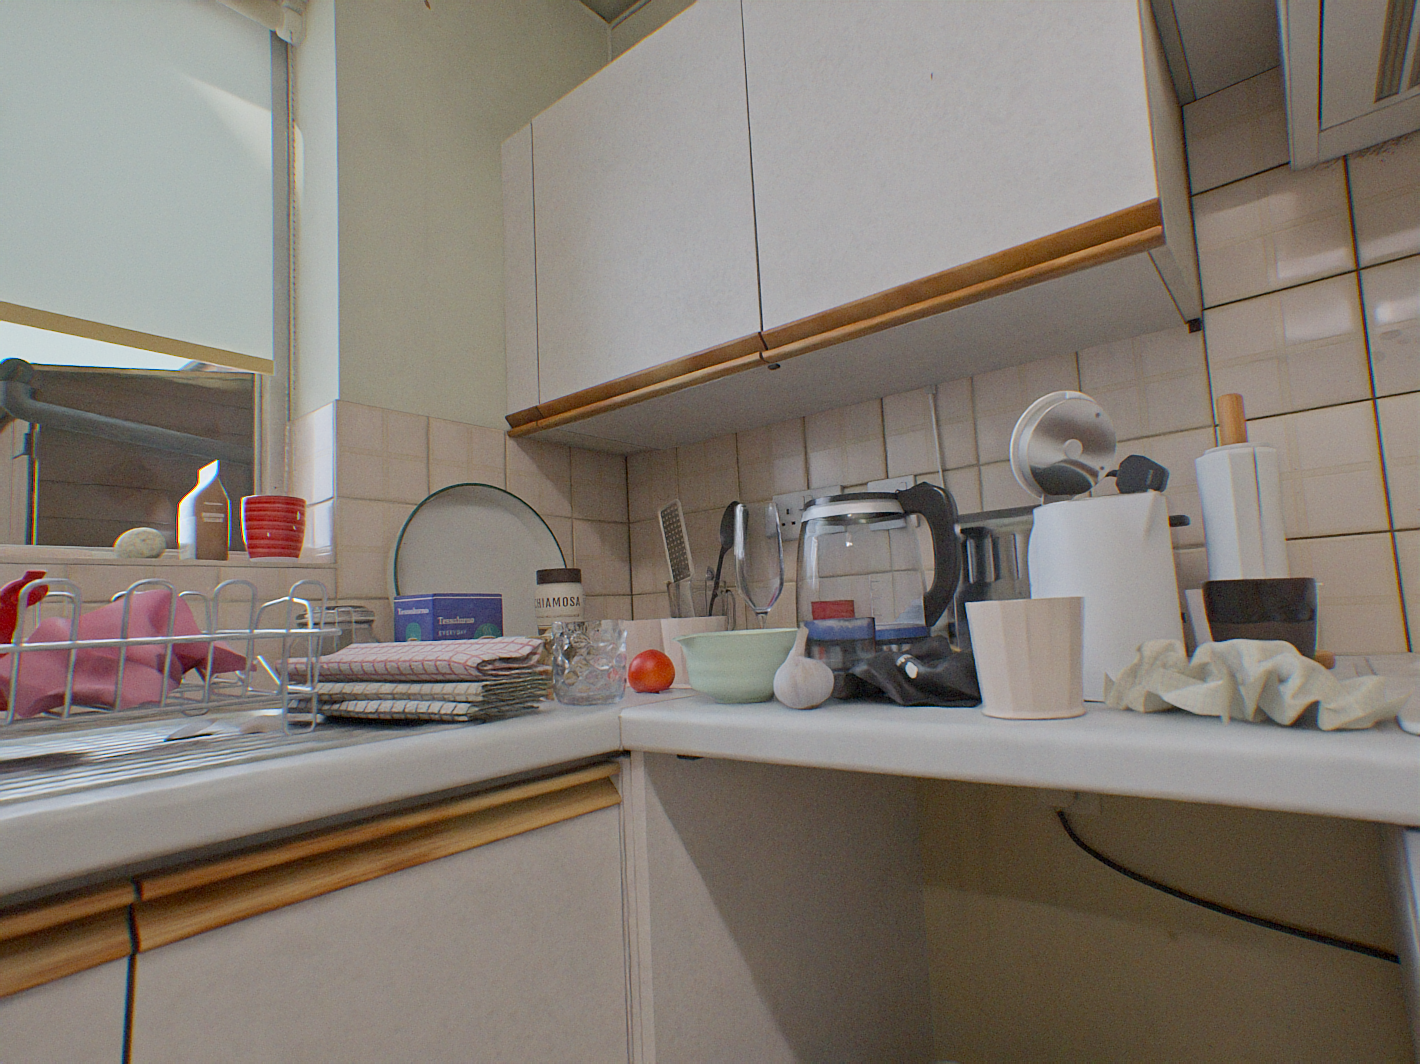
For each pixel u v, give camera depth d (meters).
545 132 1.406
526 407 1.405
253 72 1.292
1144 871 1.019
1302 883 0.916
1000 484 1.157
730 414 1.349
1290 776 0.423
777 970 0.895
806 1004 0.934
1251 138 0.976
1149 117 0.776
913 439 1.250
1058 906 1.084
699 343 1.146
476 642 0.802
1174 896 0.996
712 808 0.834
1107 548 0.625
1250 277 0.968
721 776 0.851
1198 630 0.736
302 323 1.290
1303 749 0.422
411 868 0.595
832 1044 0.969
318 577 1.135
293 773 0.522
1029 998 1.103
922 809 1.219
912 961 1.161
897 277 0.945
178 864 0.492
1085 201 0.809
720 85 1.141
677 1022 0.759
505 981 0.649
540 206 1.406
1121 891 1.035
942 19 0.921
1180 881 0.993
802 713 0.659
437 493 1.251
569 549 1.521
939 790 1.203
